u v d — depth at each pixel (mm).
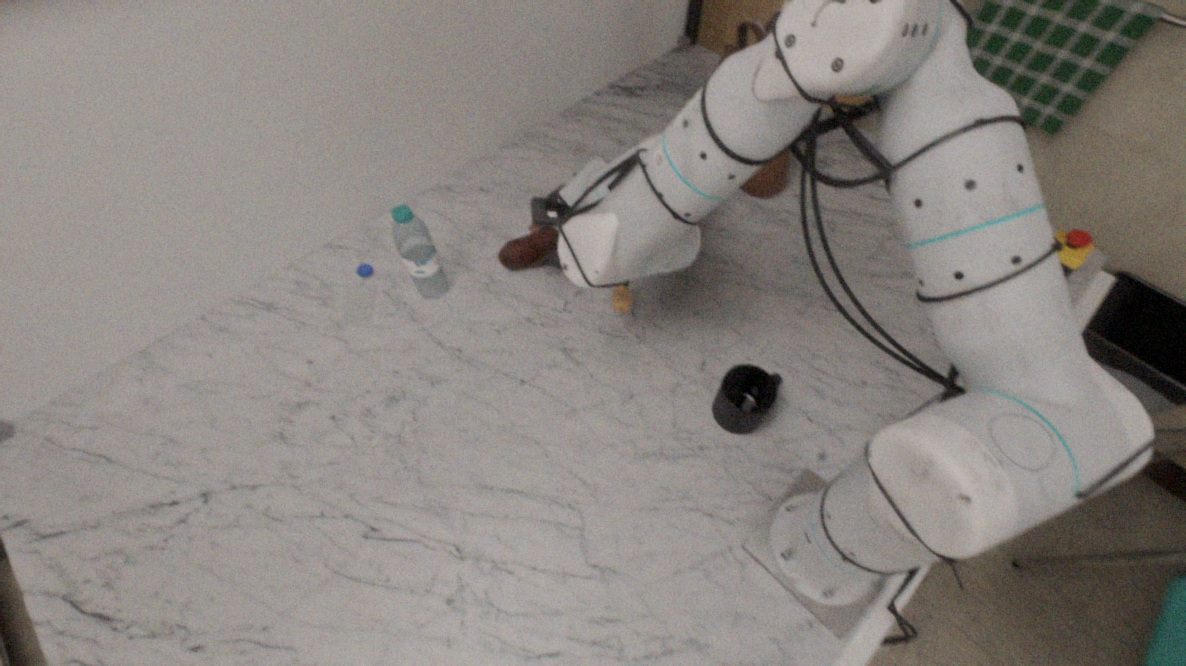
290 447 870
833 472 854
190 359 957
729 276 1071
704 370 954
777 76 444
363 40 905
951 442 419
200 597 750
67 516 808
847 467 859
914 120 441
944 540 433
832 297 610
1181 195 1268
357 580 763
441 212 1161
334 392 924
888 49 389
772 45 440
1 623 1467
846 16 393
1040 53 1241
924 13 399
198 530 799
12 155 687
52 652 713
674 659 714
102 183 772
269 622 734
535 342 983
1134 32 1111
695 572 773
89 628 728
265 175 930
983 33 1301
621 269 695
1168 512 1656
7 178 697
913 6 384
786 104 466
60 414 898
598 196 810
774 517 800
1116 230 1404
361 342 980
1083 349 435
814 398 925
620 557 783
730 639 727
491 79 1141
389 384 933
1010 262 422
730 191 578
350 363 956
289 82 865
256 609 742
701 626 735
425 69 1019
